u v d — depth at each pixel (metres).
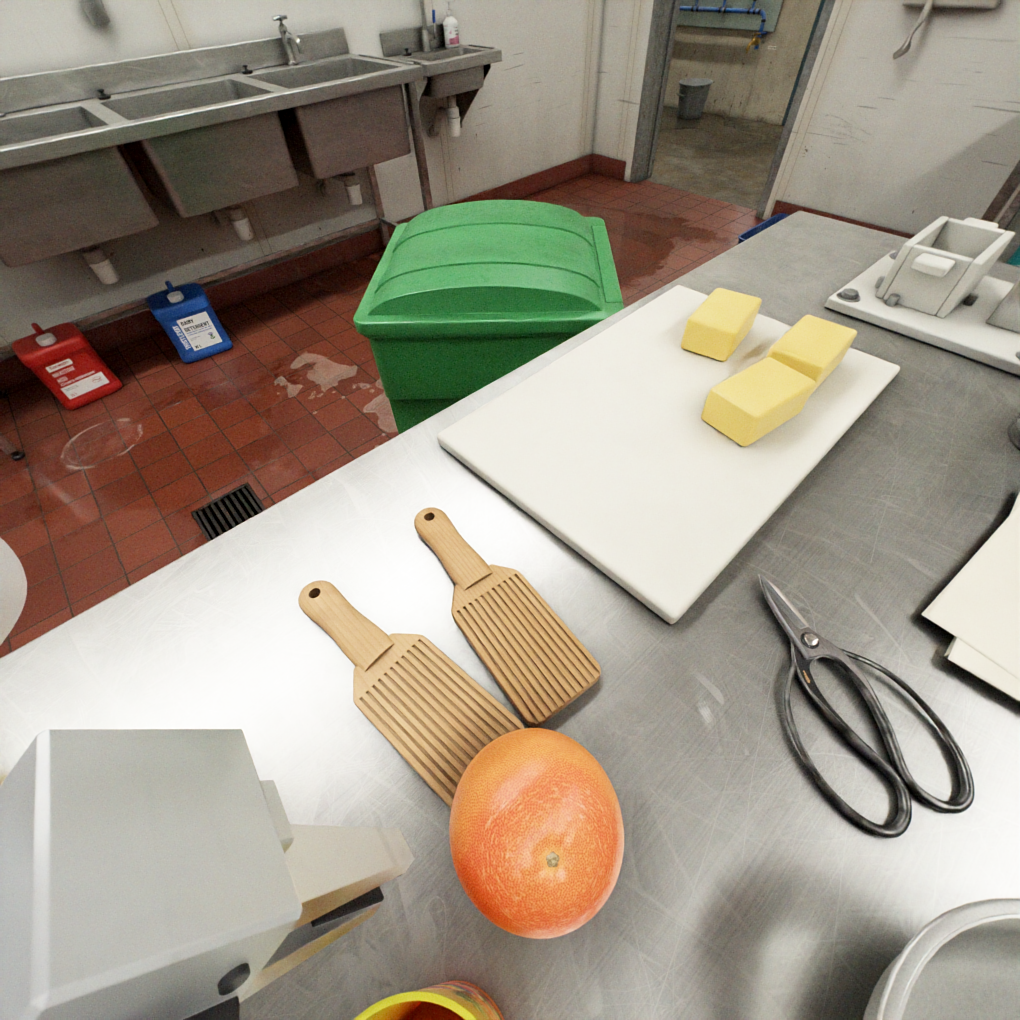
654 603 0.404
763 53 4.141
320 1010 0.269
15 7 1.645
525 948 0.282
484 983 0.273
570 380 0.603
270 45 2.095
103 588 1.464
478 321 0.915
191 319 2.135
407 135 2.163
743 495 0.471
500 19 2.689
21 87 1.723
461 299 0.912
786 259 0.824
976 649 0.373
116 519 1.642
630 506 0.468
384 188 2.786
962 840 0.305
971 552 0.439
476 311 0.929
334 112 1.926
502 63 2.831
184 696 0.386
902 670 0.374
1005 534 0.439
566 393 0.586
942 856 0.300
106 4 1.767
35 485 1.766
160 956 0.087
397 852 0.180
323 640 0.412
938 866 0.297
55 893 0.085
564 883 0.238
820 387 0.572
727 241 2.828
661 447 0.519
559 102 3.223
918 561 0.436
